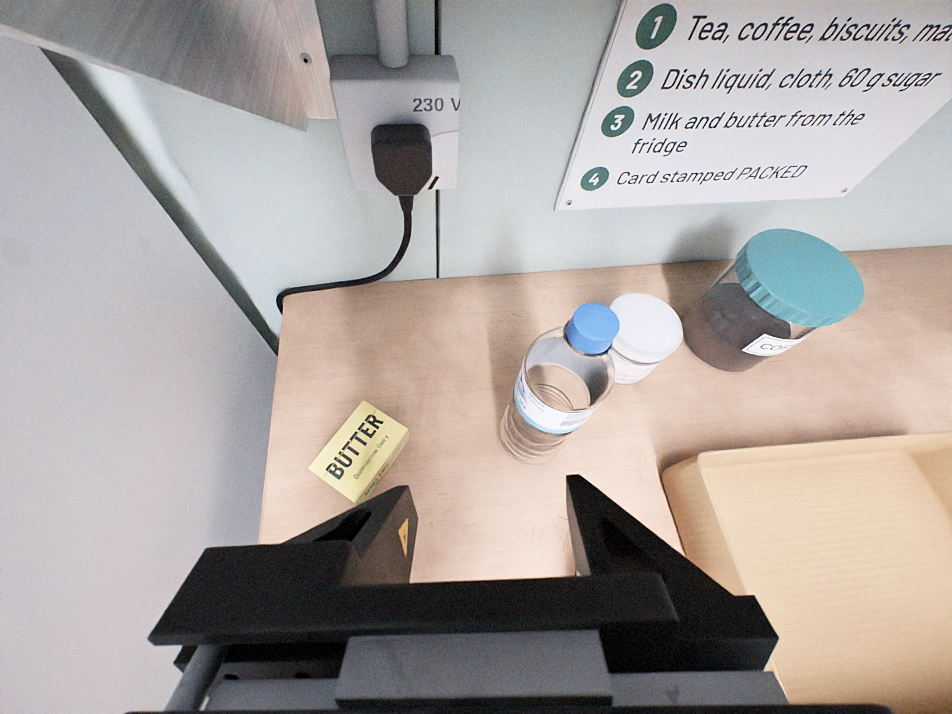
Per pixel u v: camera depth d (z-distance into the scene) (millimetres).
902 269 538
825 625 327
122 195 267
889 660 318
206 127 296
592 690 55
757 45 289
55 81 222
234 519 379
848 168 407
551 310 470
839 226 501
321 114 294
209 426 349
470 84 294
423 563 334
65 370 213
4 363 182
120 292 257
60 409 208
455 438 388
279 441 376
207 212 361
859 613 333
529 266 490
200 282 355
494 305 468
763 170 394
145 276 283
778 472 388
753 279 349
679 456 393
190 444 319
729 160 378
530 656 59
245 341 437
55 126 220
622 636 61
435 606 65
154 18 115
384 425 359
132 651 242
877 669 315
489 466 377
